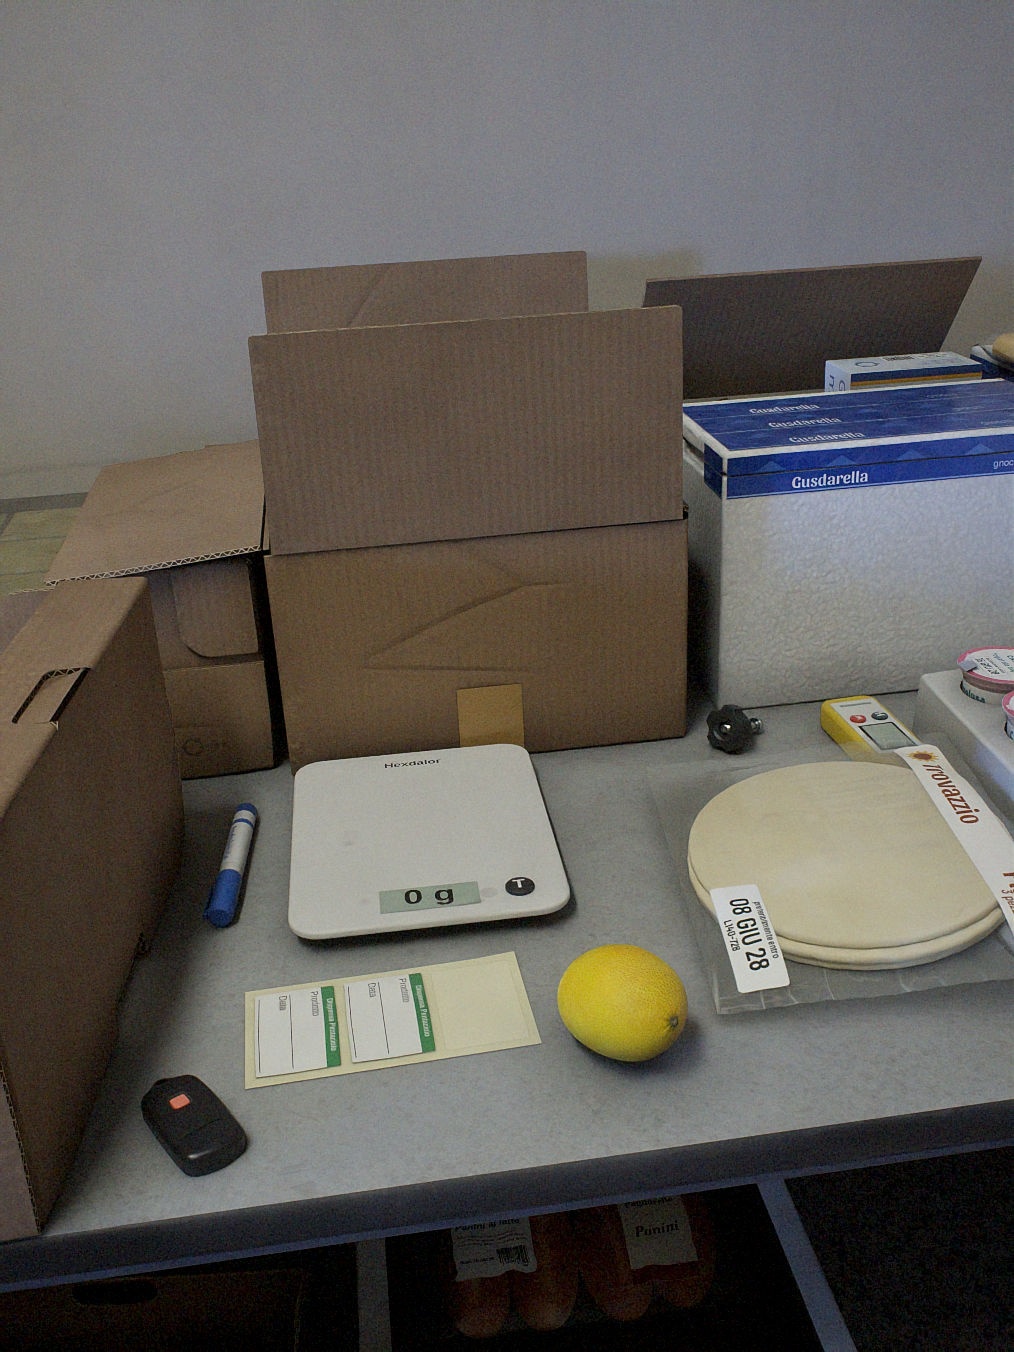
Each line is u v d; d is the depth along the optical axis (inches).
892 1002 28.71
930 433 39.39
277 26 44.76
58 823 25.63
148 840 32.18
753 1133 25.39
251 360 33.93
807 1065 27.03
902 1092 26.21
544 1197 25.00
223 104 45.47
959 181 50.05
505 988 29.71
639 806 36.82
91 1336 53.15
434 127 46.71
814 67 47.70
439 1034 28.39
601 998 26.27
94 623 30.52
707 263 49.94
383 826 35.06
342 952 31.27
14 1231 23.58
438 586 37.32
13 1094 22.58
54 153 45.34
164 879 33.31
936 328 49.66
